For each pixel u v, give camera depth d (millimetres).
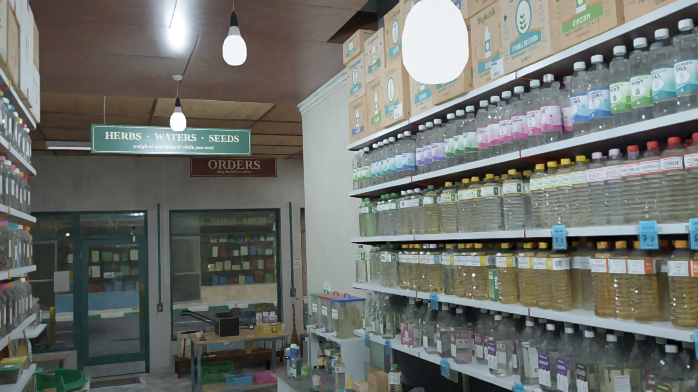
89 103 5962
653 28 1938
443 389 3668
